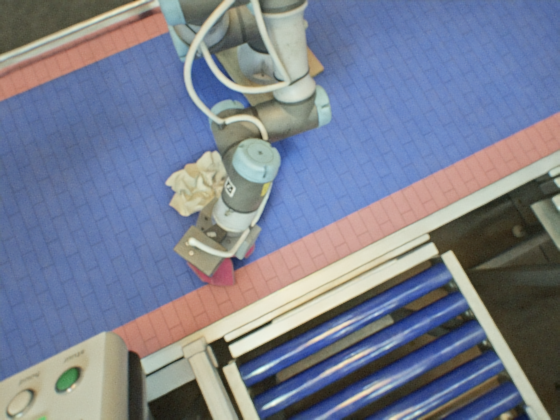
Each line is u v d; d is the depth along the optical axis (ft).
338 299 2.391
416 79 2.688
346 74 2.684
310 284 2.416
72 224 2.445
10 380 1.321
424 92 2.670
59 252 2.410
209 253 1.779
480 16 2.796
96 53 2.679
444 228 5.442
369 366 5.065
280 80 1.708
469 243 5.407
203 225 2.053
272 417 2.692
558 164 2.603
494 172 2.567
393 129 2.612
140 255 2.416
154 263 2.408
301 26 1.553
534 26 2.789
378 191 2.526
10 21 5.939
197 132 2.580
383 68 2.699
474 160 2.581
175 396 4.948
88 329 2.324
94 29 2.731
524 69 2.720
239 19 2.031
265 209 2.488
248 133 1.775
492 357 2.315
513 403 2.248
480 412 2.236
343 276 2.422
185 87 2.642
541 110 2.661
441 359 2.303
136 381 1.334
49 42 2.496
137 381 1.338
